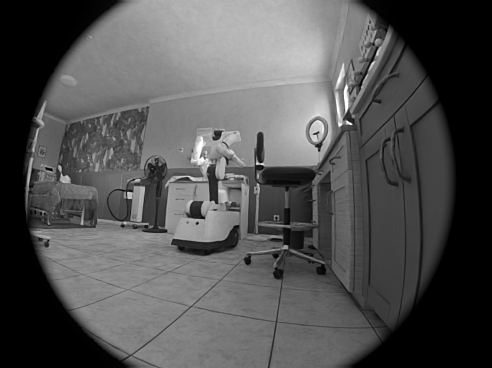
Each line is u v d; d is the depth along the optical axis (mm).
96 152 4208
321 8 1828
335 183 997
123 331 481
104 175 4006
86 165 4235
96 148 4232
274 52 2570
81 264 1012
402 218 425
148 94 3678
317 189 1677
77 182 4235
